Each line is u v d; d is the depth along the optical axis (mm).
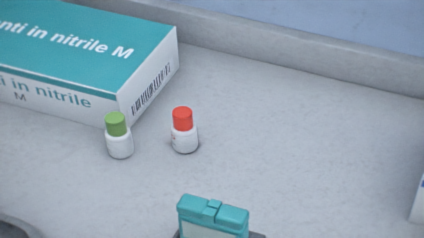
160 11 810
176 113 675
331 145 713
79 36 747
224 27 790
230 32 792
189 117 674
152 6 809
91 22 764
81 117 734
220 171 692
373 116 741
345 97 763
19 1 794
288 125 735
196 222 542
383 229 639
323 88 774
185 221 547
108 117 673
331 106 753
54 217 657
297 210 657
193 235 557
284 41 770
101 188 681
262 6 767
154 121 744
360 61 750
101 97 695
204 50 824
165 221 651
